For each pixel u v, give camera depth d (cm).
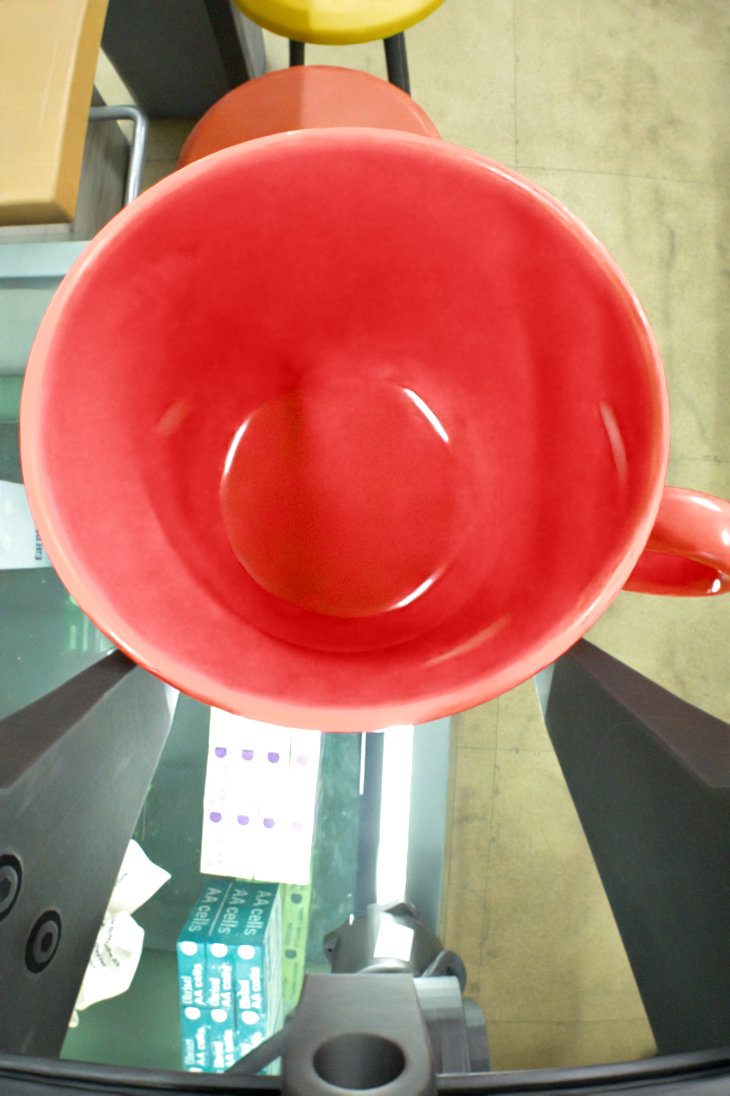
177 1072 5.3
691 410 121.8
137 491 13.9
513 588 13.5
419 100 124.3
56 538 10.1
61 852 8.2
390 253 14.3
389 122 62.0
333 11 62.4
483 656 10.9
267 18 63.8
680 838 7.6
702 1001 7.0
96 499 11.9
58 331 11.0
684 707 8.7
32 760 7.6
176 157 125.8
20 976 7.2
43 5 34.6
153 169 125.9
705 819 7.1
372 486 17.8
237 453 17.8
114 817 9.6
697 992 7.1
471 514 17.4
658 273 122.3
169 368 14.6
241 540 17.4
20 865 7.2
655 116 122.7
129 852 33.5
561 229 11.5
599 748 9.6
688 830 7.4
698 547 11.1
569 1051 120.9
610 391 11.9
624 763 8.9
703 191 122.2
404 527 17.6
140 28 98.2
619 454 11.5
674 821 7.7
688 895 7.4
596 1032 120.8
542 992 121.3
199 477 17.1
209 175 11.7
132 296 12.4
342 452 18.0
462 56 124.2
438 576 17.2
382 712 9.6
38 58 34.6
